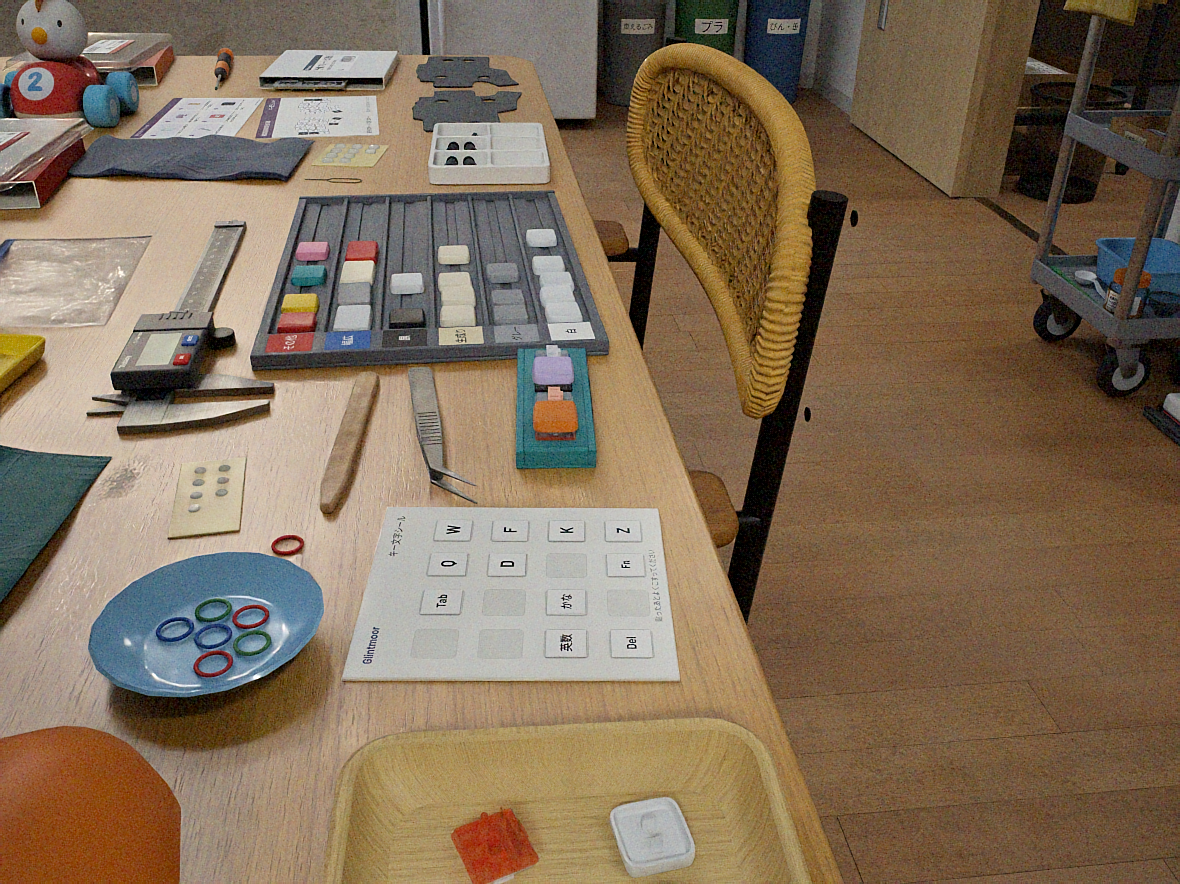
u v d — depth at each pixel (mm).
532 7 3452
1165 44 4498
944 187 3104
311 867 239
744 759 254
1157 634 1426
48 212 623
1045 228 2130
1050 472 1781
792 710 1291
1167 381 2084
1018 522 1650
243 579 318
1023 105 3226
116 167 682
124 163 697
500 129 777
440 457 380
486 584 326
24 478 374
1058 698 1318
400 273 541
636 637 306
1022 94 3208
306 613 302
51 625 308
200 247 577
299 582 312
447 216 623
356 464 387
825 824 1145
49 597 319
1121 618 1454
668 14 4136
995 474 1772
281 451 394
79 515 356
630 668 295
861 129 3716
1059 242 2774
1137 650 1398
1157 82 4551
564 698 286
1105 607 1474
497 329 474
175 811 214
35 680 288
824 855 244
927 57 3176
